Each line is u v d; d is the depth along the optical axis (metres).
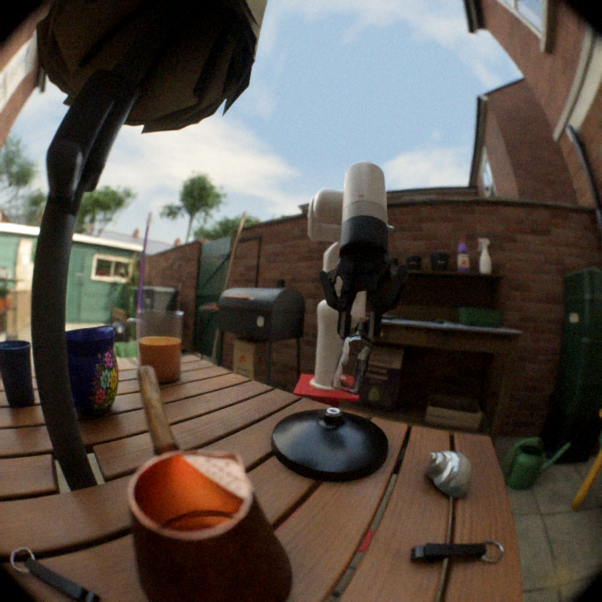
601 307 0.574
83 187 0.129
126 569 0.050
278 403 0.396
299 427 0.267
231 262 2.630
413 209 1.652
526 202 1.101
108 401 0.236
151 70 0.202
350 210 0.314
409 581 0.069
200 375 0.493
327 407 0.393
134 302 3.507
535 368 1.081
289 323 1.619
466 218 1.414
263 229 2.547
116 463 0.153
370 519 0.141
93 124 0.095
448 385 1.464
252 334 1.545
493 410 1.239
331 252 0.781
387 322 1.254
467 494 0.146
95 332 0.276
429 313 1.550
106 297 4.750
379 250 0.301
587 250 0.812
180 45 0.221
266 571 0.064
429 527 0.118
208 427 0.280
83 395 0.199
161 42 0.126
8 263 2.194
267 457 0.240
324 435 0.246
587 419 0.556
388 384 1.414
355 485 0.189
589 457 0.474
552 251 1.017
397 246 1.732
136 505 0.071
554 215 0.977
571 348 0.793
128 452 0.178
